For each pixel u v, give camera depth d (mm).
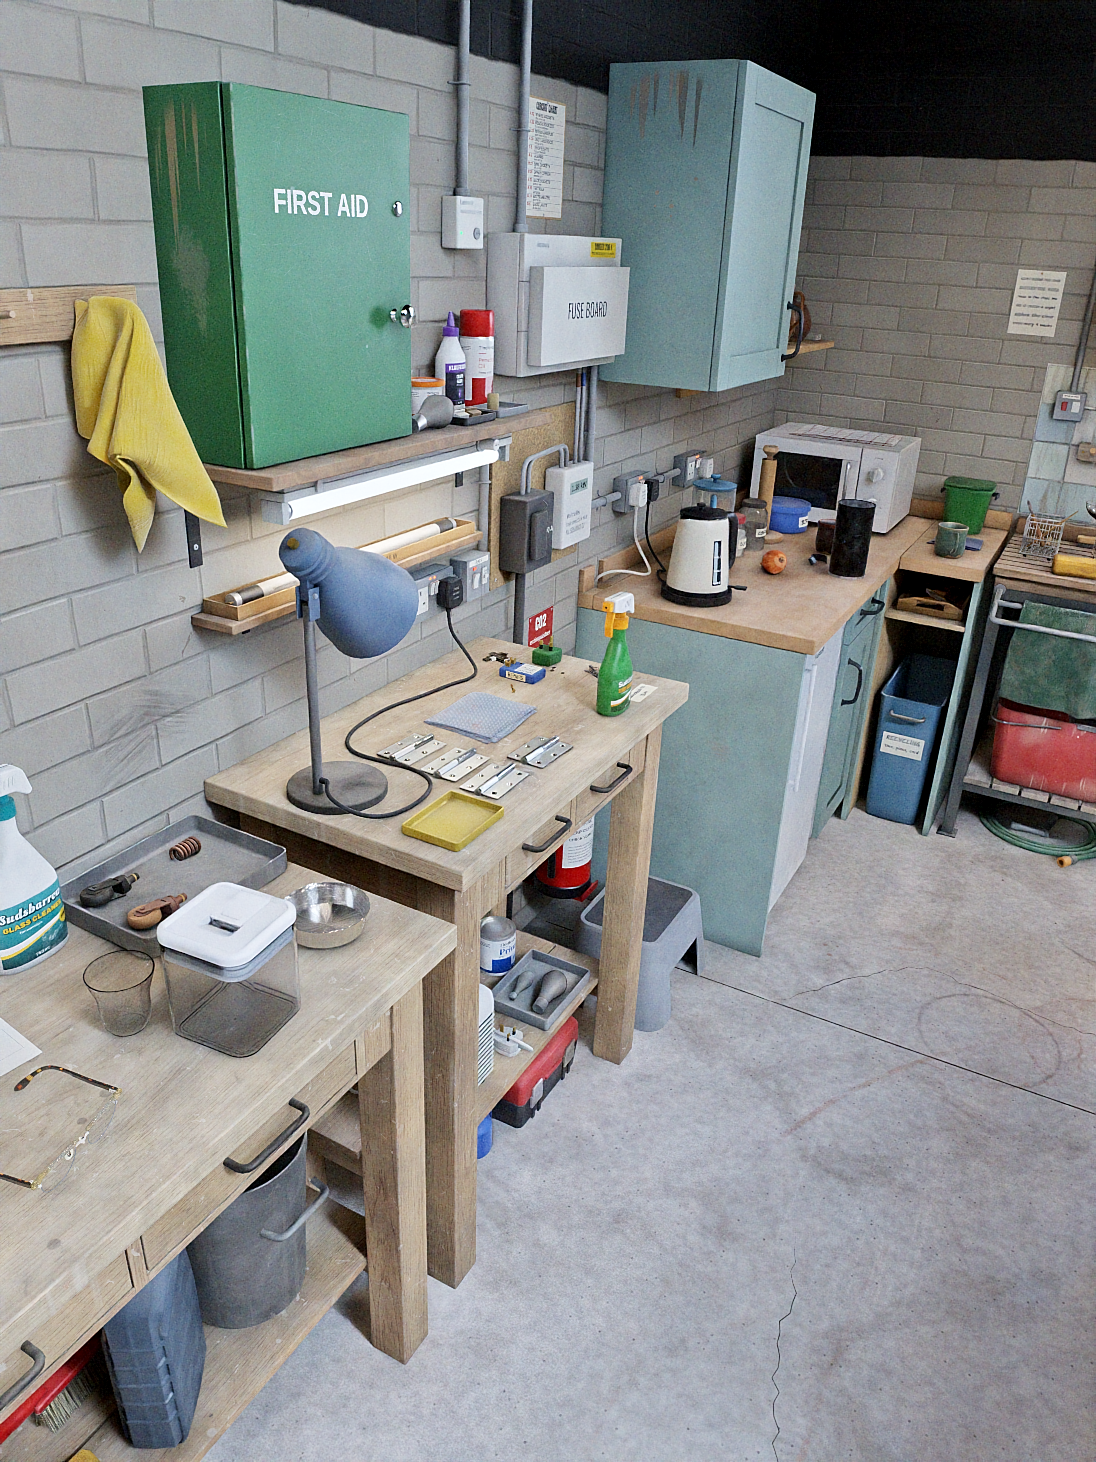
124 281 1331
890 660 3561
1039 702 3094
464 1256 1881
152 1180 1045
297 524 1727
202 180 1285
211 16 1342
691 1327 1831
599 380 2538
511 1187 2100
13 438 1249
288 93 1297
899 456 3259
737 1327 1834
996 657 3606
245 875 1547
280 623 1748
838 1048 2503
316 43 1509
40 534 1313
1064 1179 2154
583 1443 1640
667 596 2660
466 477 2132
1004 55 3064
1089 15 2927
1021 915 3038
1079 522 3411
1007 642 3655
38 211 1205
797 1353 1791
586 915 2586
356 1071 1395
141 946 1357
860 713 3358
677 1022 2571
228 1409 1451
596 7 2135
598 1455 1623
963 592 3445
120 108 1263
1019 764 3273
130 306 1228
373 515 1897
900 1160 2193
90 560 1389
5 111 1140
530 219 2112
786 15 3028
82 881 1481
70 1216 1001
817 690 2802
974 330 3368
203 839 1634
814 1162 2182
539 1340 1800
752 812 2673
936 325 3418
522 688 2059
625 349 2438
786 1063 2451
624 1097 2336
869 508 2824
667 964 2532
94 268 1288
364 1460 1602
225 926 1220
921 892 3133
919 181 3295
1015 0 3001
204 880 1531
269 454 1423
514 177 2028
